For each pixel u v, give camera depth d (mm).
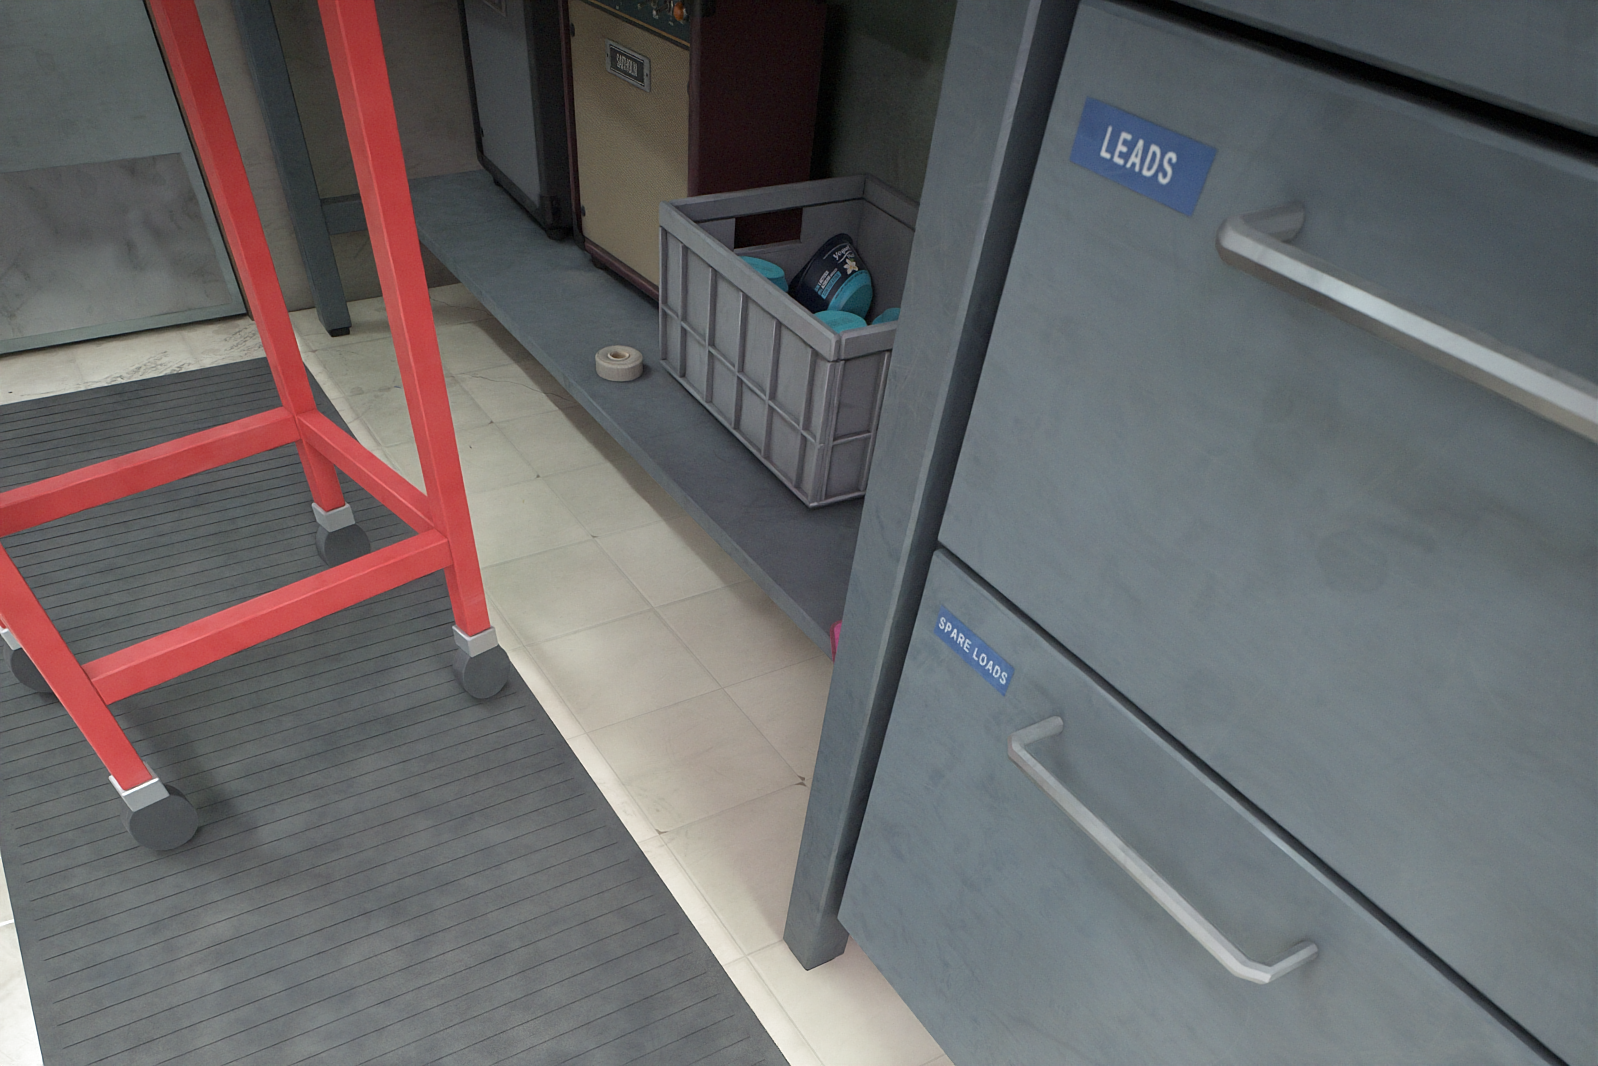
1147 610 409
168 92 1403
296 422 1067
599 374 1152
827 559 950
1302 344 315
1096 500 409
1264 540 352
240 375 1539
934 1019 724
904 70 1149
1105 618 430
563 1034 858
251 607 860
